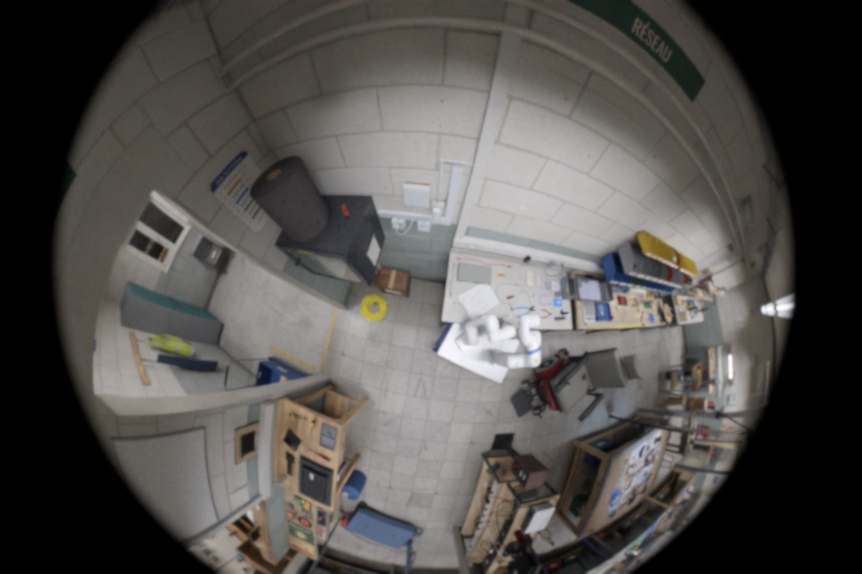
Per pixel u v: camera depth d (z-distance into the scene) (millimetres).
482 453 1298
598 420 1238
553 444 1223
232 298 2100
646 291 1227
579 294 1259
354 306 2165
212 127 298
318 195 826
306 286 1319
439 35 263
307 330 1990
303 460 653
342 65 353
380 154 749
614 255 976
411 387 1741
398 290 1958
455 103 482
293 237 845
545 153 565
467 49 293
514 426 1444
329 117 558
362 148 720
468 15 190
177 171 223
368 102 505
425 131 618
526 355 801
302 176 652
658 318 1063
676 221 437
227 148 419
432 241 1426
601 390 1460
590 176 565
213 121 289
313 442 766
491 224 1097
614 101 243
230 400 478
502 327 978
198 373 778
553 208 828
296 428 800
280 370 1430
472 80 389
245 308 2046
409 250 1628
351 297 2217
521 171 691
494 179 779
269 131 574
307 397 1162
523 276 1393
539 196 789
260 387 807
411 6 179
